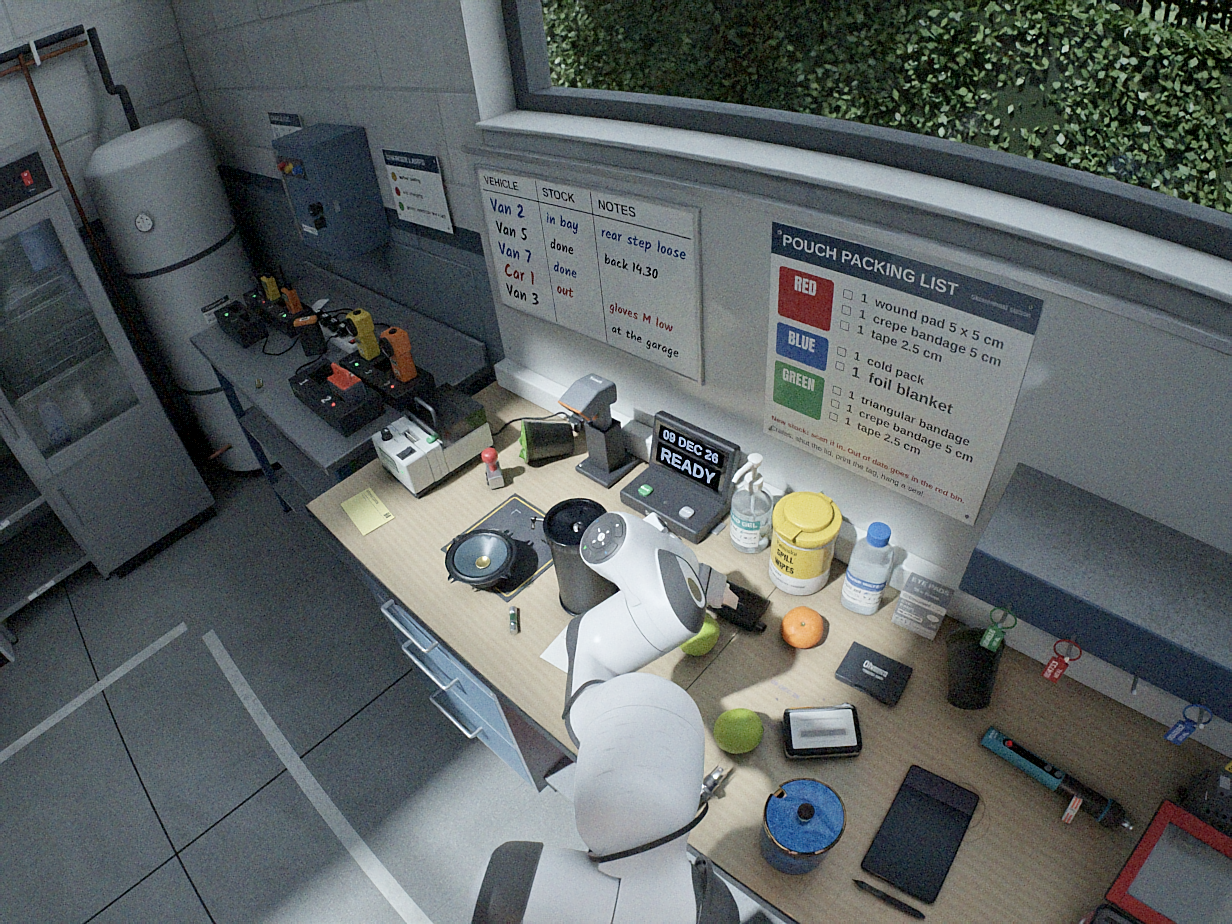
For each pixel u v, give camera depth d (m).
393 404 1.690
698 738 0.549
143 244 2.181
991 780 0.822
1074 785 0.757
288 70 1.842
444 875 1.543
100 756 1.827
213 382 2.569
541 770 1.576
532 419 1.607
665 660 1.070
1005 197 0.810
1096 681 0.881
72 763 1.801
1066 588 0.695
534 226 1.355
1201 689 0.589
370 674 2.065
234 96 2.237
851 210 0.909
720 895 0.455
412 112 1.518
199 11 2.103
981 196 0.815
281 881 1.529
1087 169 3.878
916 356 0.910
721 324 1.154
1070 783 0.761
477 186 1.431
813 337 1.025
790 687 1.001
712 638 1.038
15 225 1.724
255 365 1.977
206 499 2.623
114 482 2.292
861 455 1.074
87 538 2.266
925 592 1.000
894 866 0.751
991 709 0.909
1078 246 0.689
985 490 0.929
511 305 1.564
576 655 0.786
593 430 1.371
